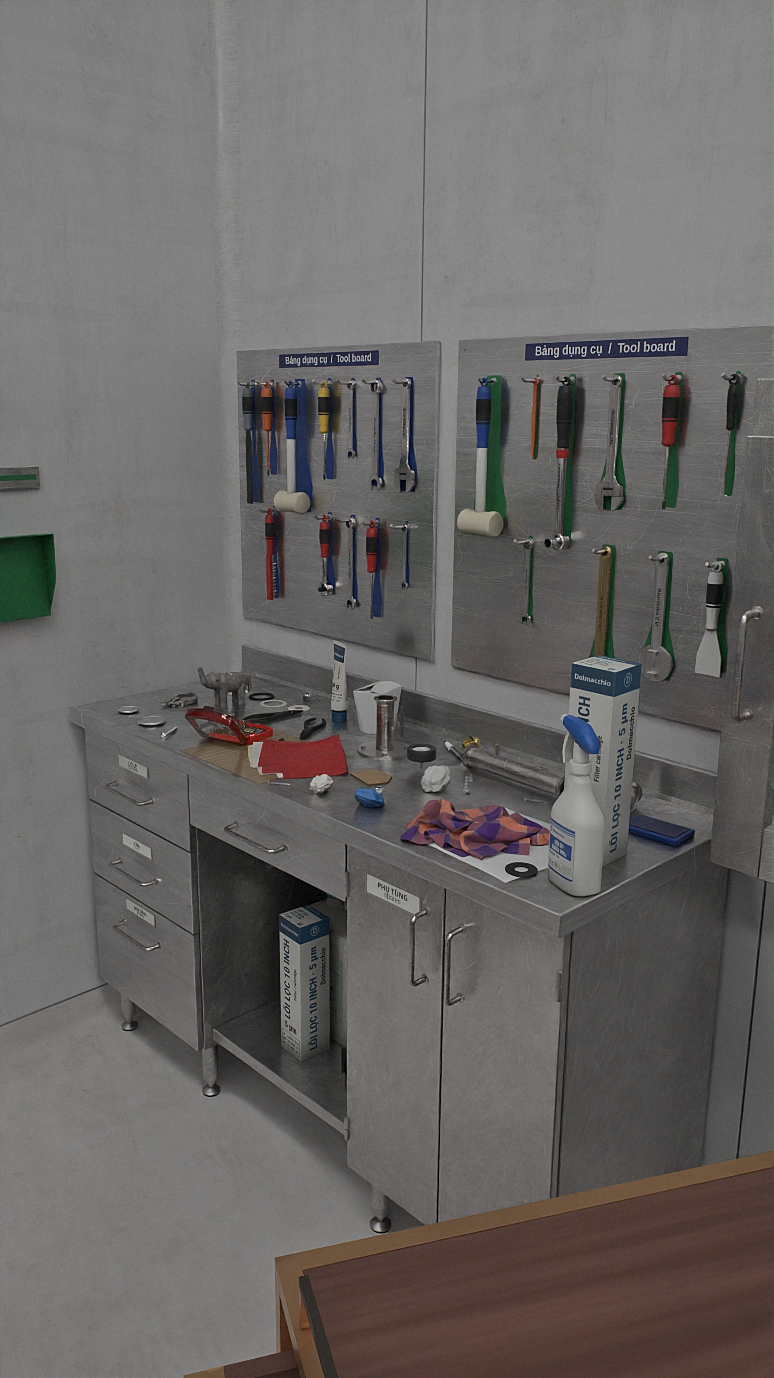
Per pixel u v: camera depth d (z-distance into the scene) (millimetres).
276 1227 2189
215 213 2705
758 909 1953
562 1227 1130
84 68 2412
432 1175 1949
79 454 2573
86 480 2598
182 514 2801
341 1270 1072
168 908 2504
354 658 2660
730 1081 2057
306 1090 2303
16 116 2330
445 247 2236
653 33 1828
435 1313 1022
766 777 1643
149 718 2531
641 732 2076
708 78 1771
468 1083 1837
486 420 2170
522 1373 959
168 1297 2016
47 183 2402
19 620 2546
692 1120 2047
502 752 2313
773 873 1661
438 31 2159
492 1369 963
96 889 2764
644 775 2064
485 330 2195
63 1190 2287
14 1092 2610
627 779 1752
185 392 2741
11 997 2715
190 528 2826
